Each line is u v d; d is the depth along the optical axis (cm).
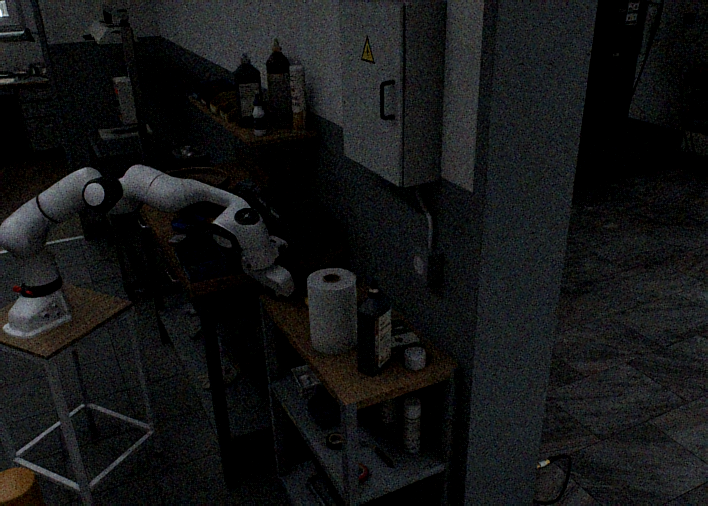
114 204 194.6
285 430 245.3
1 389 302.4
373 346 164.6
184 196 195.8
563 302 362.4
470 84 144.2
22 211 205.8
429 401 195.9
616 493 238.2
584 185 523.7
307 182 246.3
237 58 289.8
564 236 164.2
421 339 184.0
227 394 263.2
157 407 288.1
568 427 270.6
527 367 177.8
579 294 370.0
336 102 208.0
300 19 218.9
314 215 215.3
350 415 160.8
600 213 476.0
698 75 521.4
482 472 187.0
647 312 350.9
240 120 228.3
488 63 135.7
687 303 358.4
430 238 170.5
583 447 259.9
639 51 578.3
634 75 584.6
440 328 180.1
